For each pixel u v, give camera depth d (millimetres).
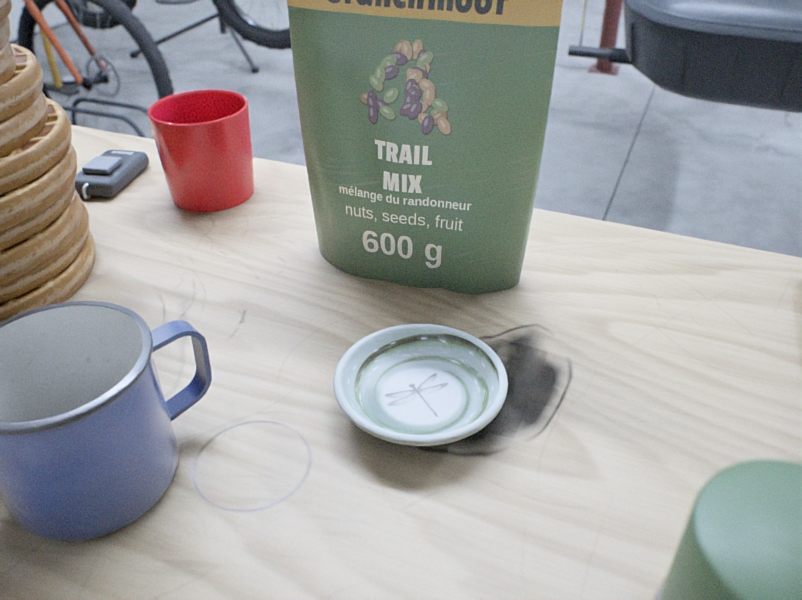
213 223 584
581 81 3555
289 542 333
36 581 317
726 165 2738
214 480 364
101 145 721
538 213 591
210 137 558
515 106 424
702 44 1524
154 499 344
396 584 314
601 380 422
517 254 485
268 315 480
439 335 427
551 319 472
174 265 533
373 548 330
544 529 337
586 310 479
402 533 336
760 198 2512
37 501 311
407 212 473
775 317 470
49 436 290
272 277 517
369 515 345
